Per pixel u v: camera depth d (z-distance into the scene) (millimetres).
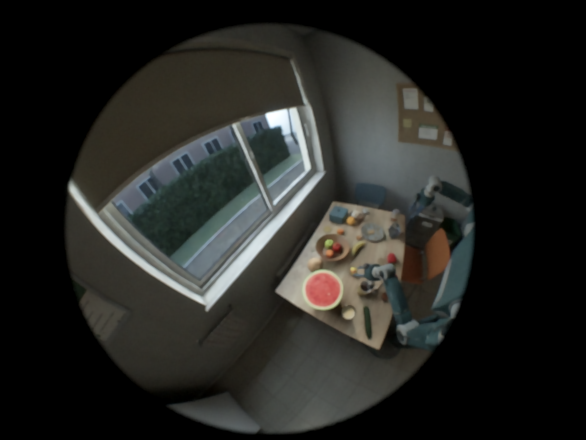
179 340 607
